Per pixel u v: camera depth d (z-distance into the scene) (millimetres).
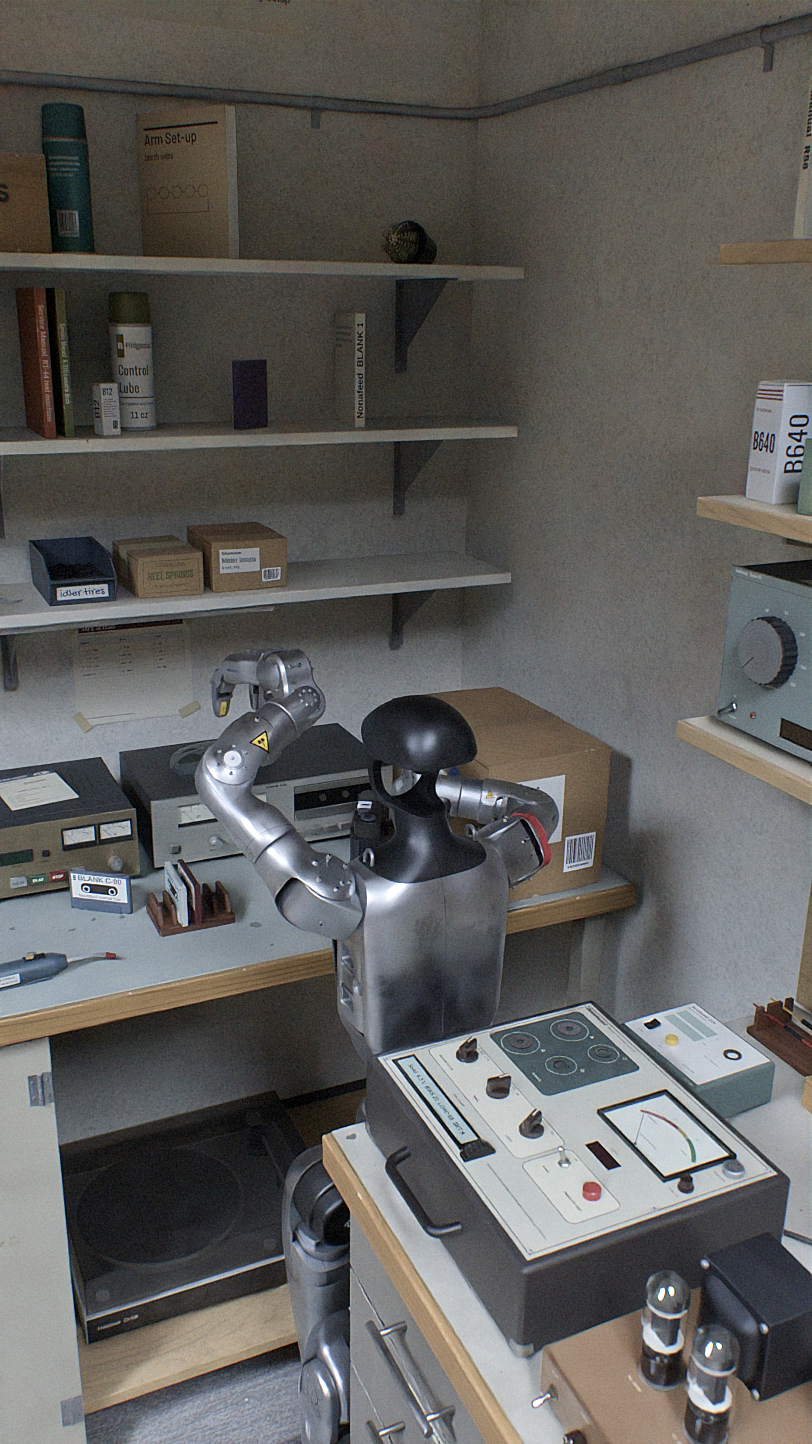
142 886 1960
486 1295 1123
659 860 1953
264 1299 2097
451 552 2370
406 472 2266
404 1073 1310
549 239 2023
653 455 1837
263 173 2060
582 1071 1321
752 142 1566
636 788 1987
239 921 1853
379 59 2083
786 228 1530
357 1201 1292
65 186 1802
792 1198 1289
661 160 1735
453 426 2088
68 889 1947
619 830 2049
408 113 2111
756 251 1202
